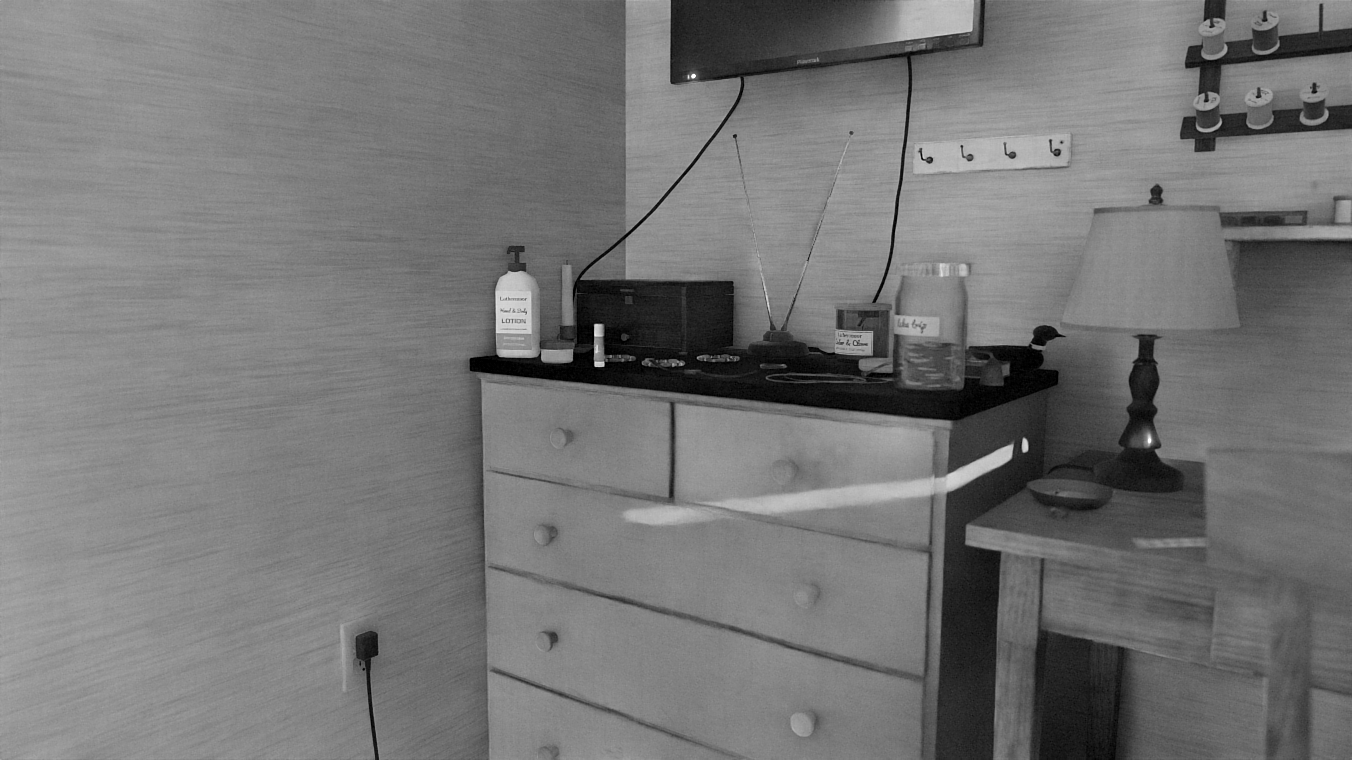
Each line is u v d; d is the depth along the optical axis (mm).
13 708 1164
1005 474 1390
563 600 1597
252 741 1422
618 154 1985
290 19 1382
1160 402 1457
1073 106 1488
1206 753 1467
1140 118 1435
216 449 1343
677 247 1950
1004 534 1048
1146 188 1439
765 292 1735
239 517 1378
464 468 1714
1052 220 1522
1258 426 1385
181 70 1264
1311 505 601
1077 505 1132
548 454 1584
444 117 1617
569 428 1551
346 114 1467
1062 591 1055
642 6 1942
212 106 1301
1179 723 1485
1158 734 1505
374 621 1576
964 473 1249
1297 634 630
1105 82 1458
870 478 1249
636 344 1778
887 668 1273
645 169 1978
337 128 1456
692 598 1439
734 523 1381
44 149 1144
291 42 1386
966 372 1415
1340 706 1360
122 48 1204
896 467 1226
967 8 1396
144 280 1248
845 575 1284
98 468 1220
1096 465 1293
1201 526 1068
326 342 1470
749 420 1349
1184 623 987
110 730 1257
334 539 1509
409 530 1626
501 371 1624
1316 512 600
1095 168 1478
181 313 1289
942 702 1249
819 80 1732
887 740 1272
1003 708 1100
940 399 1189
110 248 1211
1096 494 1186
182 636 1325
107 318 1215
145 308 1251
